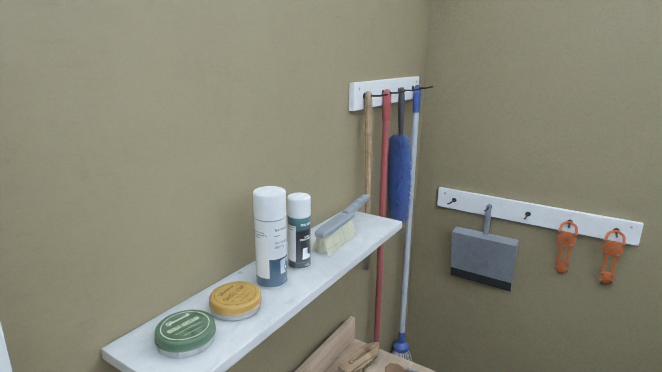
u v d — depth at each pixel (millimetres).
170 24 700
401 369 972
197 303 812
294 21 966
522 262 1675
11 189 545
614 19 1344
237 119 864
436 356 1990
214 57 788
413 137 1603
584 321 1603
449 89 1670
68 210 610
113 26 621
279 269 858
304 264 940
